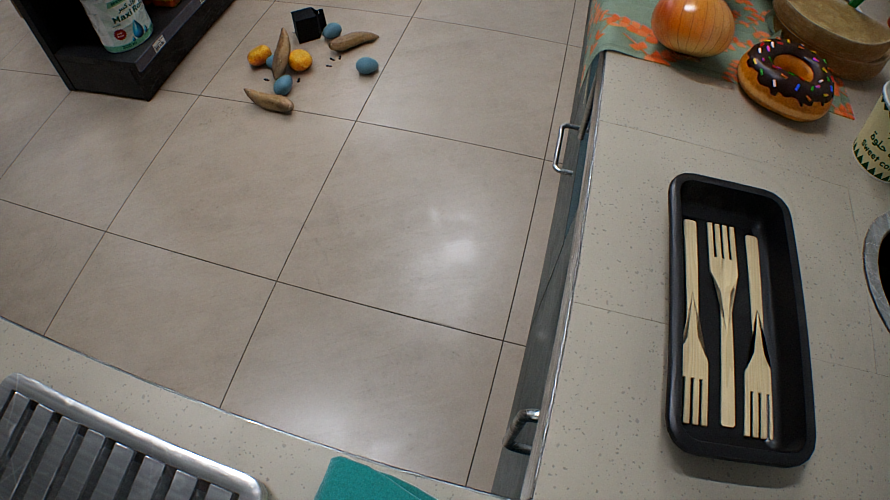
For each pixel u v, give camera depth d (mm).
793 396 285
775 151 415
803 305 306
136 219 1488
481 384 1230
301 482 287
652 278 352
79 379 316
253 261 1408
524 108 1696
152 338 1291
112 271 1396
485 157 1586
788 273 323
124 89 1727
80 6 1701
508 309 1329
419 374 1245
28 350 326
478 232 1448
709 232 365
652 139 419
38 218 1500
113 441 286
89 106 1764
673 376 286
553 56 1838
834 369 313
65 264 1409
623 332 332
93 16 1490
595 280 352
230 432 301
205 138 1651
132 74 1646
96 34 1696
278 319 1320
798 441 268
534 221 1465
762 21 517
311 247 1429
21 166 1621
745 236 363
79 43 1674
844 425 293
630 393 311
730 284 342
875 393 302
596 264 359
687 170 402
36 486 258
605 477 286
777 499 272
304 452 296
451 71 1793
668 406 278
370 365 1257
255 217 1483
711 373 312
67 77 1749
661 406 306
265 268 1397
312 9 1853
